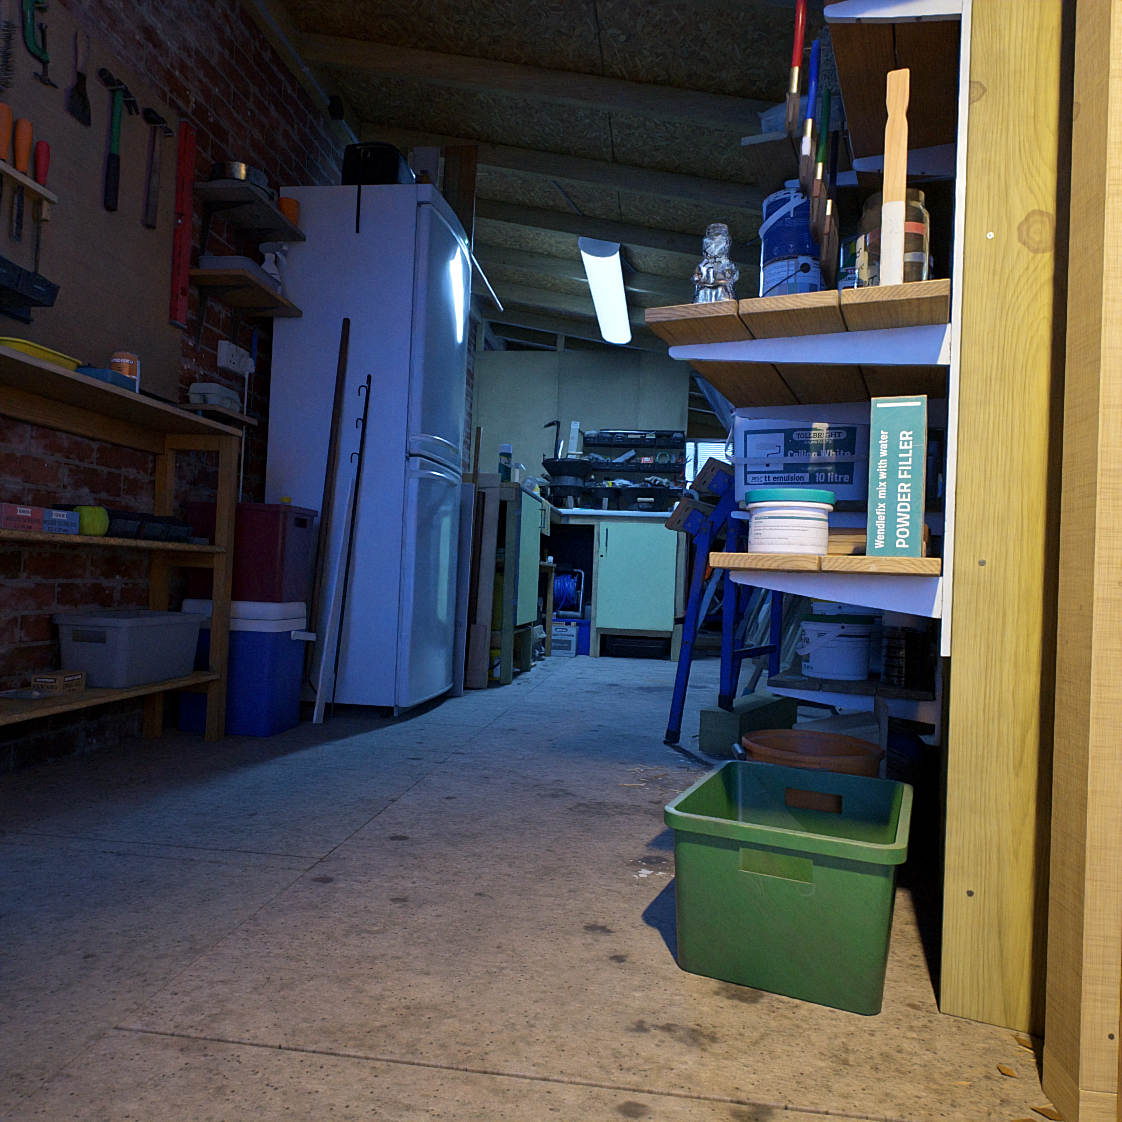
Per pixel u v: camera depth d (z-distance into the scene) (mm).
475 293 5541
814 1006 999
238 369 2758
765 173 1946
